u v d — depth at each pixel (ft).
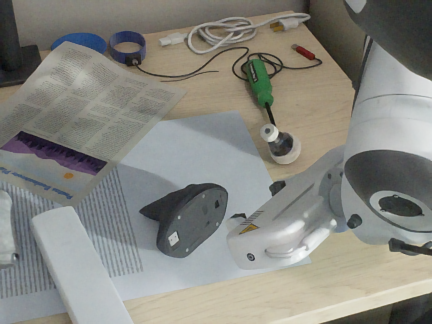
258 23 4.175
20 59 3.745
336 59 4.117
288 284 2.763
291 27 4.119
